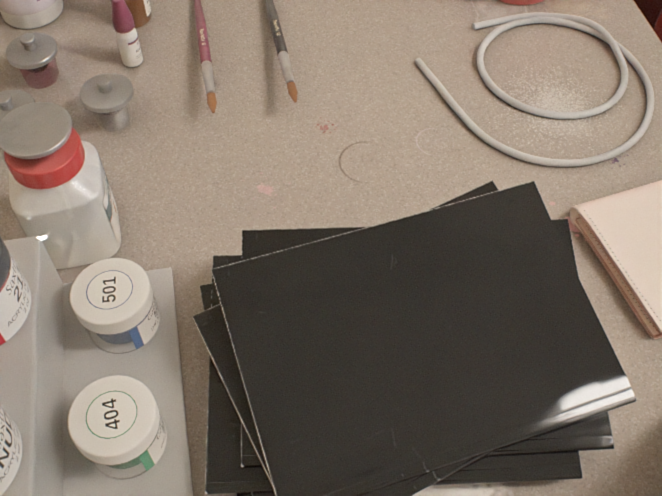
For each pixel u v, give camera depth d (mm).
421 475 418
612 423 467
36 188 467
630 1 704
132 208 557
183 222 551
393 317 450
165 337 492
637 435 462
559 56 658
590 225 536
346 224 551
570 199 567
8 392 411
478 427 426
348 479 410
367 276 460
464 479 429
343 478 410
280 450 414
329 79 638
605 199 551
